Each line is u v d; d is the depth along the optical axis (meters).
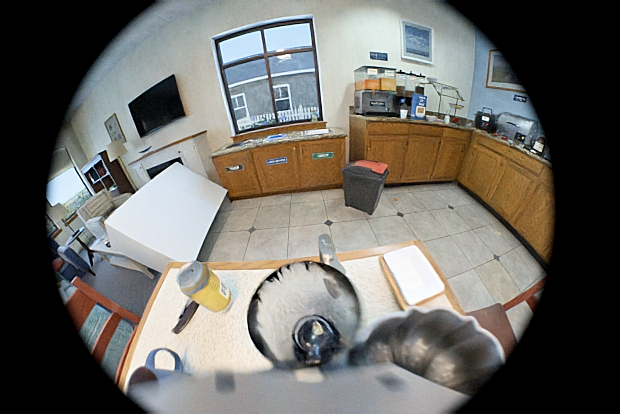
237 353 0.199
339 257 0.347
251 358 0.193
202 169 1.869
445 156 1.483
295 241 1.381
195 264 0.227
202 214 1.333
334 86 1.586
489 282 0.668
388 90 1.267
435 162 1.555
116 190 1.985
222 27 1.030
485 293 0.627
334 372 0.056
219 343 0.212
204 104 1.638
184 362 0.172
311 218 1.604
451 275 0.839
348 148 2.108
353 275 0.306
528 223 0.647
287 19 1.082
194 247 1.061
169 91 1.373
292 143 1.555
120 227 0.685
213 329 0.233
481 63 0.887
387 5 0.821
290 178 1.822
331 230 1.433
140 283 1.060
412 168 1.622
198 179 1.600
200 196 1.460
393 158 1.558
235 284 0.317
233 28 1.061
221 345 0.209
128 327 0.543
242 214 1.810
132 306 0.848
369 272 0.304
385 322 0.159
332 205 1.736
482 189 1.253
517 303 0.219
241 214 1.813
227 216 1.817
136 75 1.137
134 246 0.764
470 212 1.285
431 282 0.221
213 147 2.039
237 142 1.900
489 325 0.250
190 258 0.977
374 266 0.313
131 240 0.727
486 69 0.864
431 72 1.291
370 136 1.425
